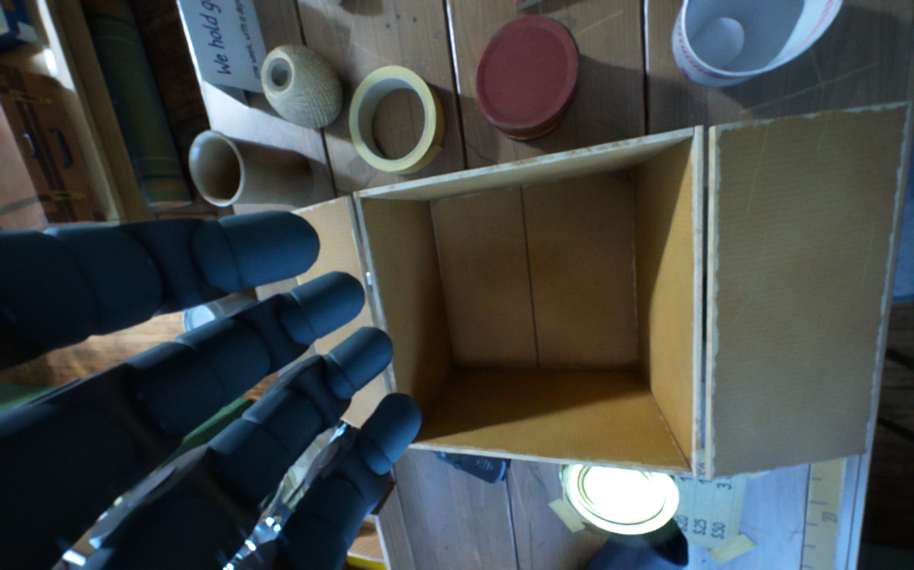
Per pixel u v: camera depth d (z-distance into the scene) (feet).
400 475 1.408
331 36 1.050
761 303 0.525
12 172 3.594
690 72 0.700
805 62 0.736
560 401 0.881
